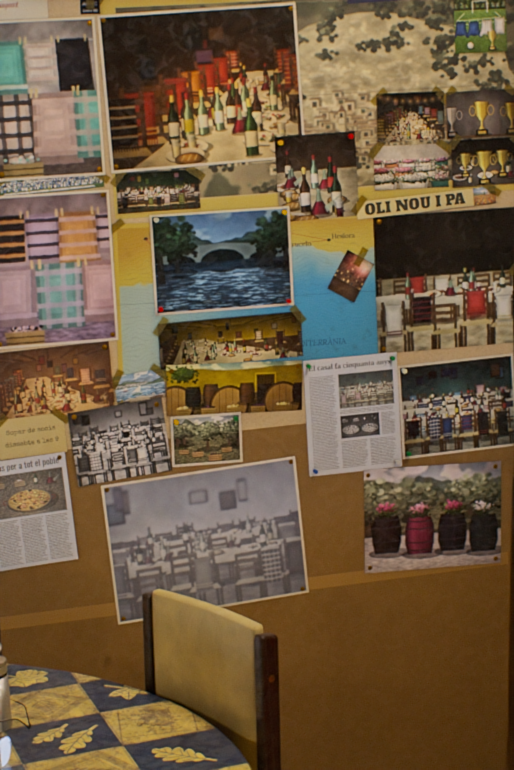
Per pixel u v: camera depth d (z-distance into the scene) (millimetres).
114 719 2689
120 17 3277
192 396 3423
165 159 3338
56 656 3447
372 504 3545
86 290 3344
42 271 3320
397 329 3498
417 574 3593
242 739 2632
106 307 3358
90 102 3289
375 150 3428
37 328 3335
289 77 3367
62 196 3305
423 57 3422
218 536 3483
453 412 3554
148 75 3306
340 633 3575
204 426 3439
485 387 3561
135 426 3407
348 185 3427
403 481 3552
